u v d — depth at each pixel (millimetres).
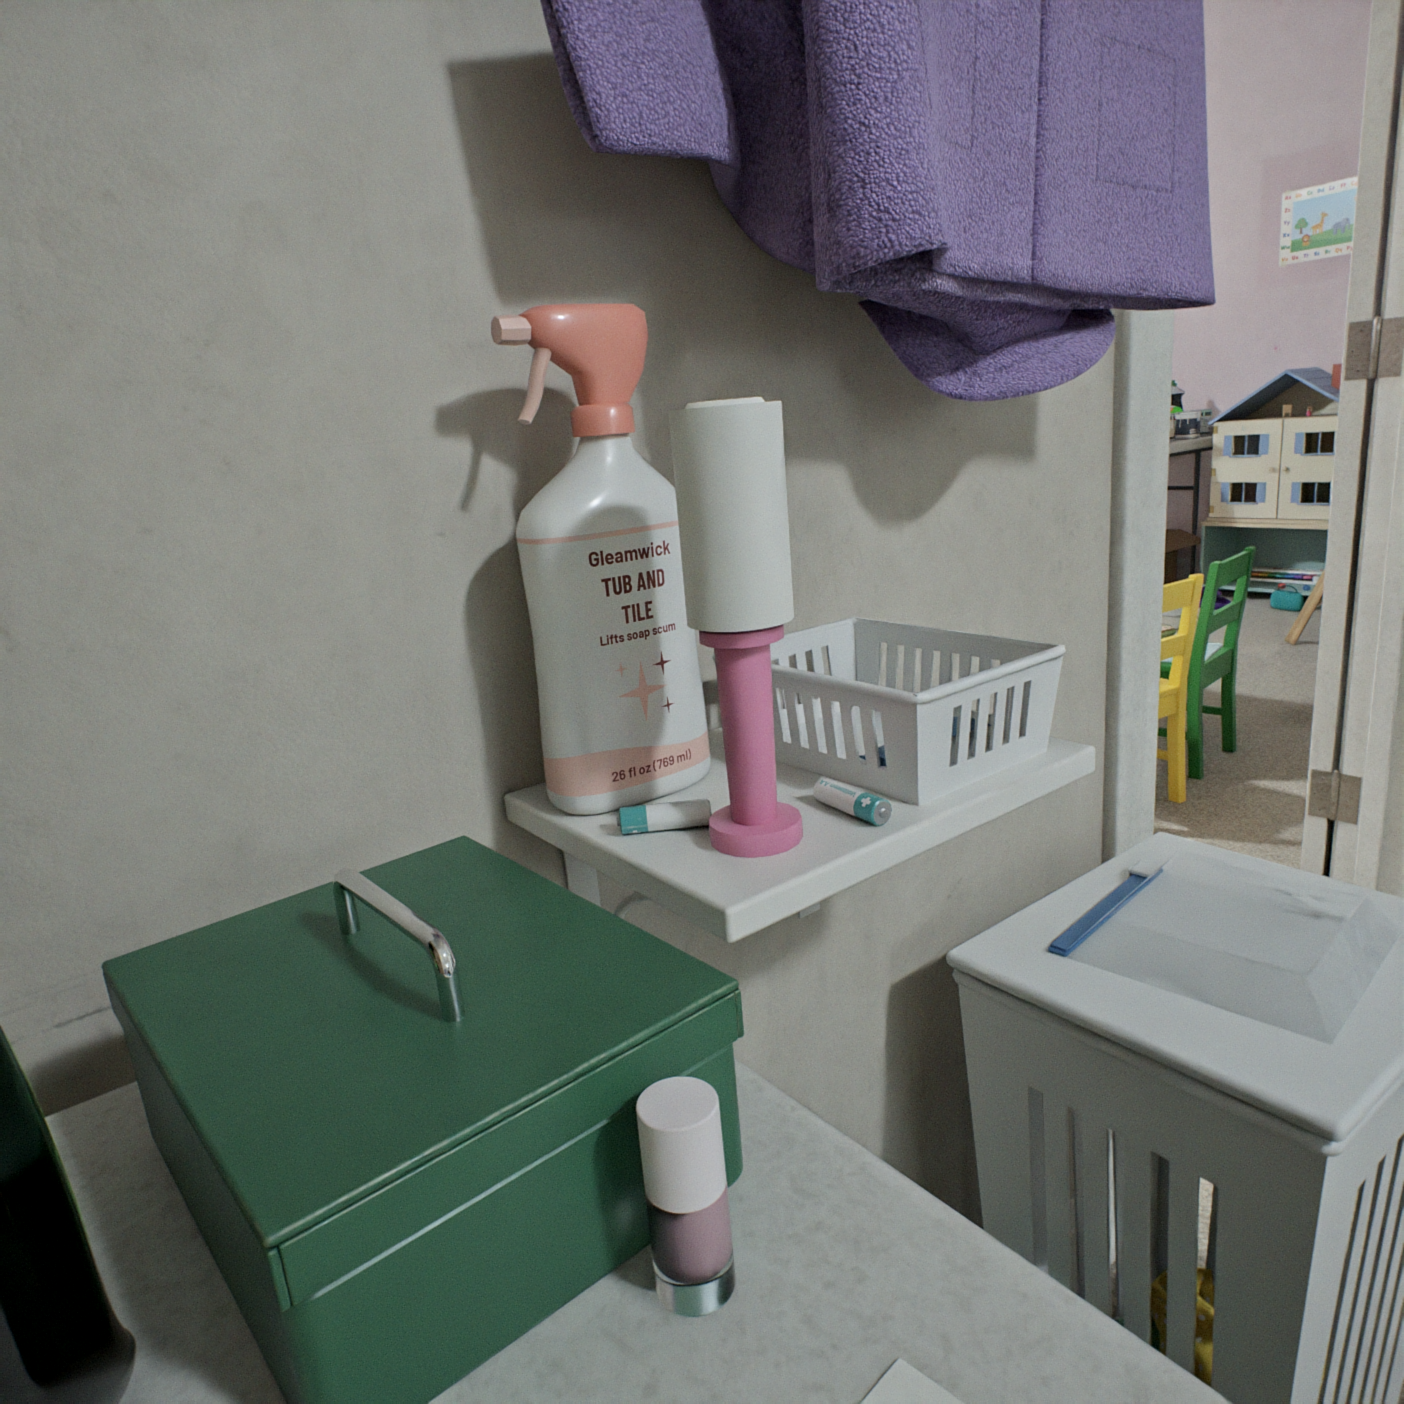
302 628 528
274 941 404
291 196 491
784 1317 311
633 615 549
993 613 885
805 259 578
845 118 491
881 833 511
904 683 688
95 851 486
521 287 571
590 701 547
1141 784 1074
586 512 525
